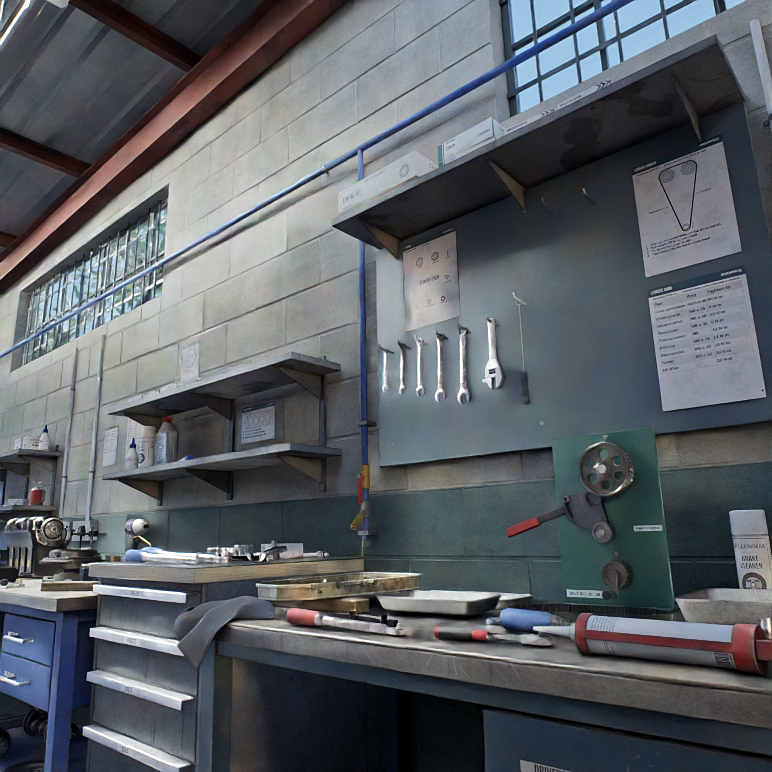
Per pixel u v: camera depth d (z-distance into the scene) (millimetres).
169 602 1657
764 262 1330
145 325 3265
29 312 4769
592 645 839
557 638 995
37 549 2810
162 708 1602
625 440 1382
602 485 1378
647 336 1474
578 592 1397
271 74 2835
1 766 2473
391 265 2080
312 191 2487
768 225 1365
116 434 3278
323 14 2575
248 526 2418
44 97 3464
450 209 1902
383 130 2263
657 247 1489
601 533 1348
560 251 1665
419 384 1855
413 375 1939
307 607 1458
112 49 3124
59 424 3823
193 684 1530
